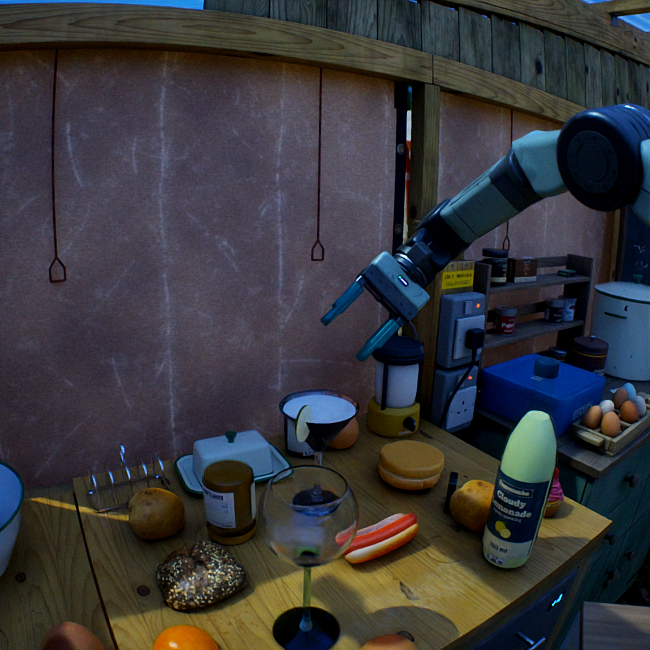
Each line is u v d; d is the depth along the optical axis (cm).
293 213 96.0
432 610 53.0
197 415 95.1
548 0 114.5
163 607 52.5
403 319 69.8
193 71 79.5
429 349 106.5
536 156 48.1
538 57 117.6
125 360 85.4
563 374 107.4
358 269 106.9
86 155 74.1
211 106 82.8
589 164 40.9
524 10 110.1
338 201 100.6
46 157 70.8
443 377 101.5
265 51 79.8
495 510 58.7
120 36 67.1
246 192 90.1
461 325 98.1
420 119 101.7
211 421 96.9
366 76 97.0
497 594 54.6
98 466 86.7
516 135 124.2
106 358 83.5
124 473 81.7
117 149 76.5
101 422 85.4
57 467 82.5
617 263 153.6
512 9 107.7
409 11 93.8
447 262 70.1
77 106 71.3
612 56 138.6
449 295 99.2
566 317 132.2
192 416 94.6
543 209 136.9
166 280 86.1
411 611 53.1
